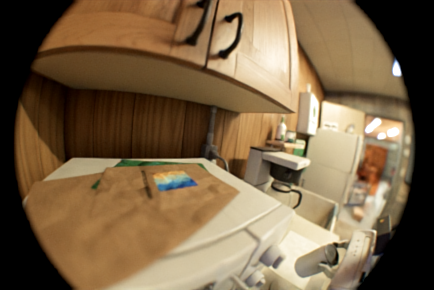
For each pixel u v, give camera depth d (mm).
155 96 402
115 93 322
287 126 960
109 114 326
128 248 77
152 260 74
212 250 101
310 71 1189
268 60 258
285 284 180
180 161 383
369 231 98
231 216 159
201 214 154
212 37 169
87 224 78
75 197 104
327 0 254
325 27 535
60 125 209
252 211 174
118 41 100
